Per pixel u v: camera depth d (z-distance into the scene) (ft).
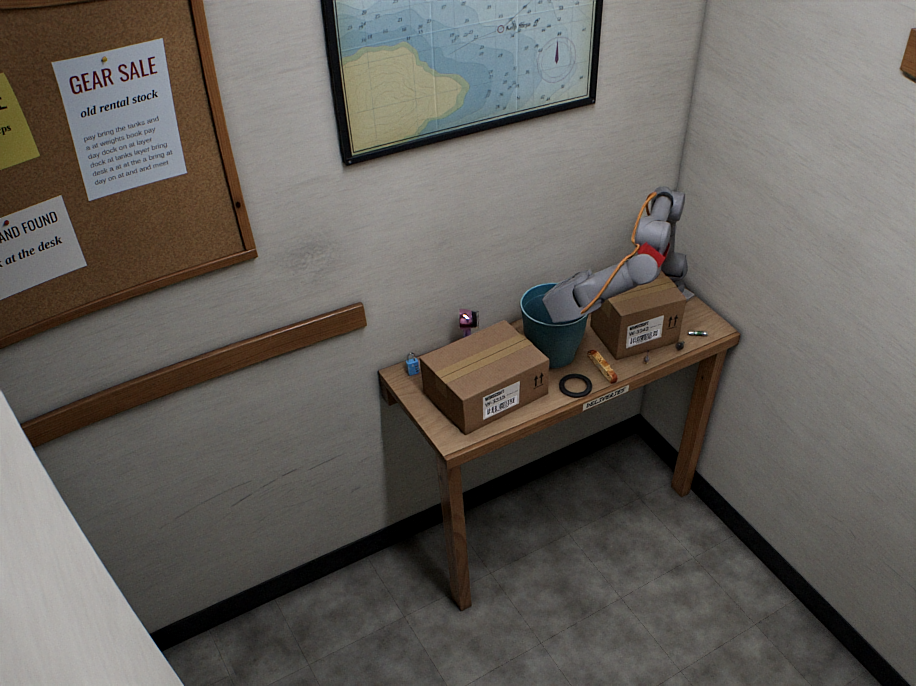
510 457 8.934
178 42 4.315
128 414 5.867
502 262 6.967
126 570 6.852
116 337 5.406
